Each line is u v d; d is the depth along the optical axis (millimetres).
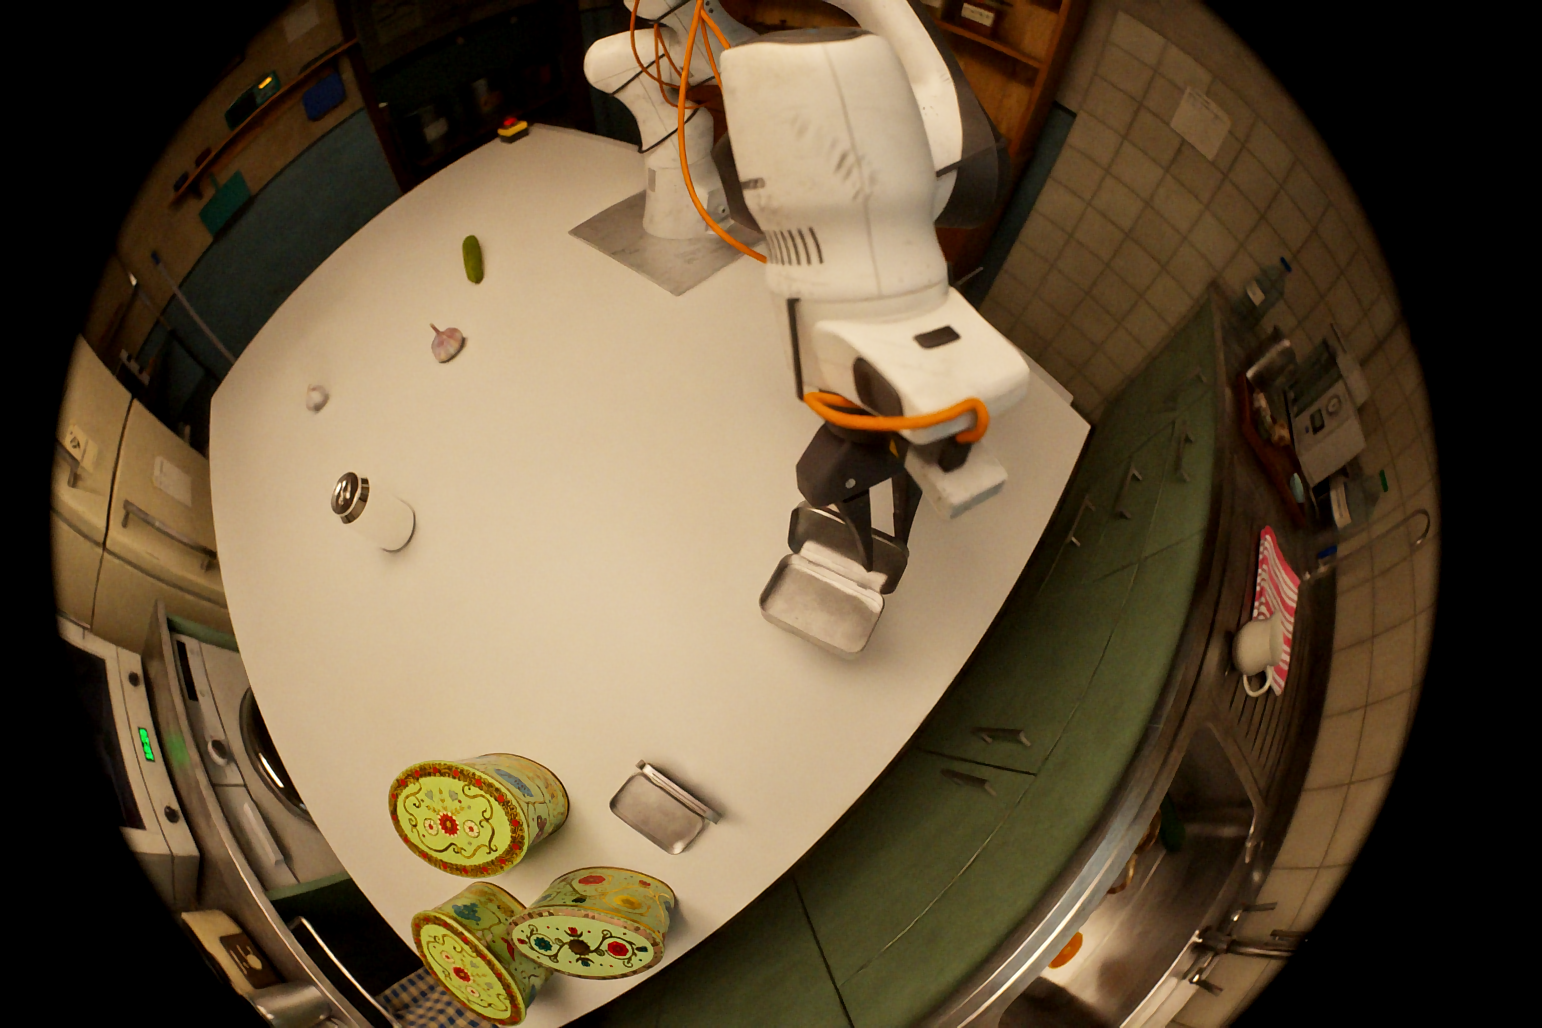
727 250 682
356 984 190
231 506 511
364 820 376
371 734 423
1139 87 409
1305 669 324
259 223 761
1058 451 592
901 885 553
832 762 452
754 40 107
